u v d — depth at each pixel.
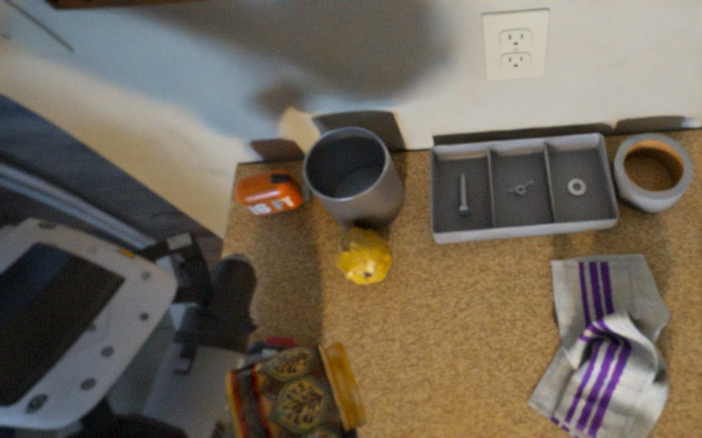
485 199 0.752
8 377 0.279
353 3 0.529
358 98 0.672
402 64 0.618
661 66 0.662
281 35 0.562
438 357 0.663
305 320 0.686
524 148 0.775
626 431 0.615
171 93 0.635
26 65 0.575
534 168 0.773
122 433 0.367
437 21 0.560
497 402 0.638
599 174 0.766
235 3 0.518
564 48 0.615
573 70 0.654
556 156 0.781
